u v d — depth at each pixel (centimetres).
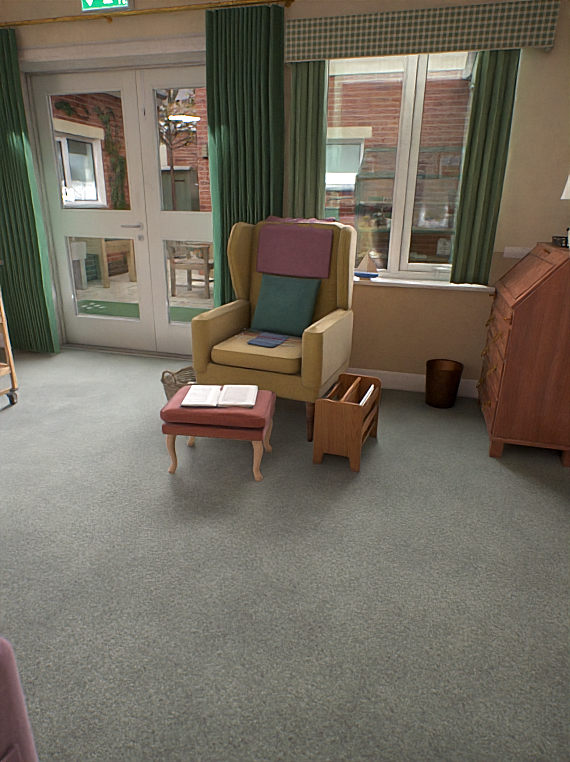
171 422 221.8
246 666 134.8
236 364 258.7
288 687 129.2
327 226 281.1
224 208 319.7
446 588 163.2
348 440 229.2
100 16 304.7
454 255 294.4
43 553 176.6
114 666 134.3
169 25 303.0
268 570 170.0
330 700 125.9
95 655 137.4
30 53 330.5
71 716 121.1
